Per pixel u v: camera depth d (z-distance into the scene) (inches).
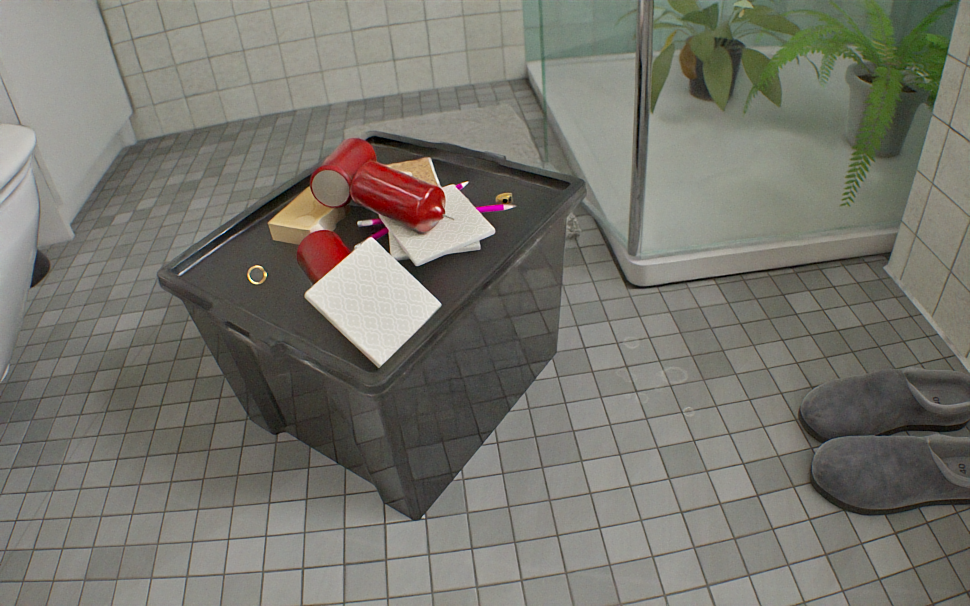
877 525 27.80
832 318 38.93
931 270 37.22
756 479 30.77
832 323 38.65
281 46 65.88
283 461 33.97
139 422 36.63
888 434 31.45
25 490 32.83
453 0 65.36
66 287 48.33
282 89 68.98
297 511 31.50
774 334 38.33
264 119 69.72
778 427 33.04
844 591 25.62
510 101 67.15
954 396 32.27
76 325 44.40
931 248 36.92
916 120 57.22
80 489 32.92
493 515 30.70
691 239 43.38
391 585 28.18
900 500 27.29
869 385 31.33
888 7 69.66
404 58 68.86
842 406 31.13
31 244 28.33
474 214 29.93
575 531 29.70
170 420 36.65
